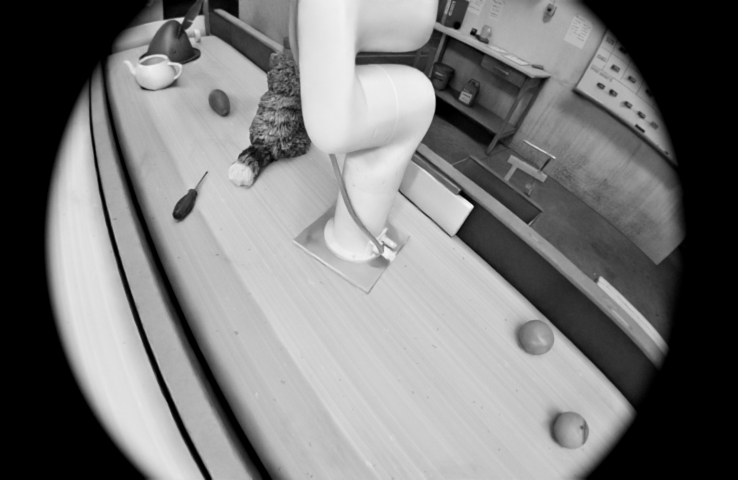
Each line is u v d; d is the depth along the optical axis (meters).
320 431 0.346
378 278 0.508
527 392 0.434
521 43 2.739
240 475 0.214
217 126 0.723
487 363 0.455
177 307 0.437
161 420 0.222
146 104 0.732
